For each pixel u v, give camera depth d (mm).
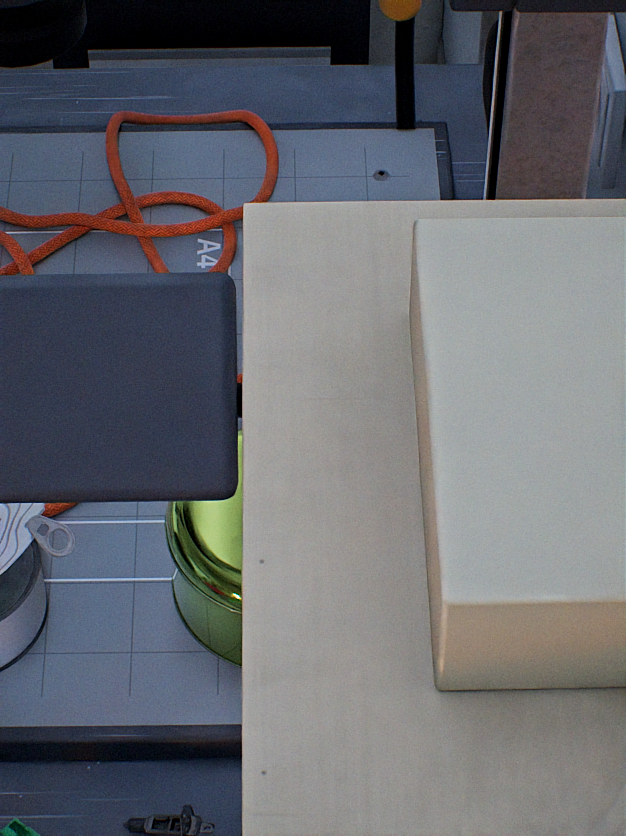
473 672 590
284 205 731
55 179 1467
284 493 646
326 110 1549
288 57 2595
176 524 1176
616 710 594
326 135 1497
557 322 632
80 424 815
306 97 1558
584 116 1126
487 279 644
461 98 1558
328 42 2623
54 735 1168
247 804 574
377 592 622
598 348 625
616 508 585
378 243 718
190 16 2588
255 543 634
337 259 713
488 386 615
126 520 1268
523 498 588
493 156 1158
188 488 816
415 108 1550
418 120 1541
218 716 1177
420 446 646
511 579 569
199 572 1158
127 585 1236
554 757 584
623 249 653
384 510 642
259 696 598
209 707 1181
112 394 815
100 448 815
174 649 1206
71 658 1202
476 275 645
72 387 815
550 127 1132
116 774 1177
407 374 679
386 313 696
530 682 595
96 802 1165
